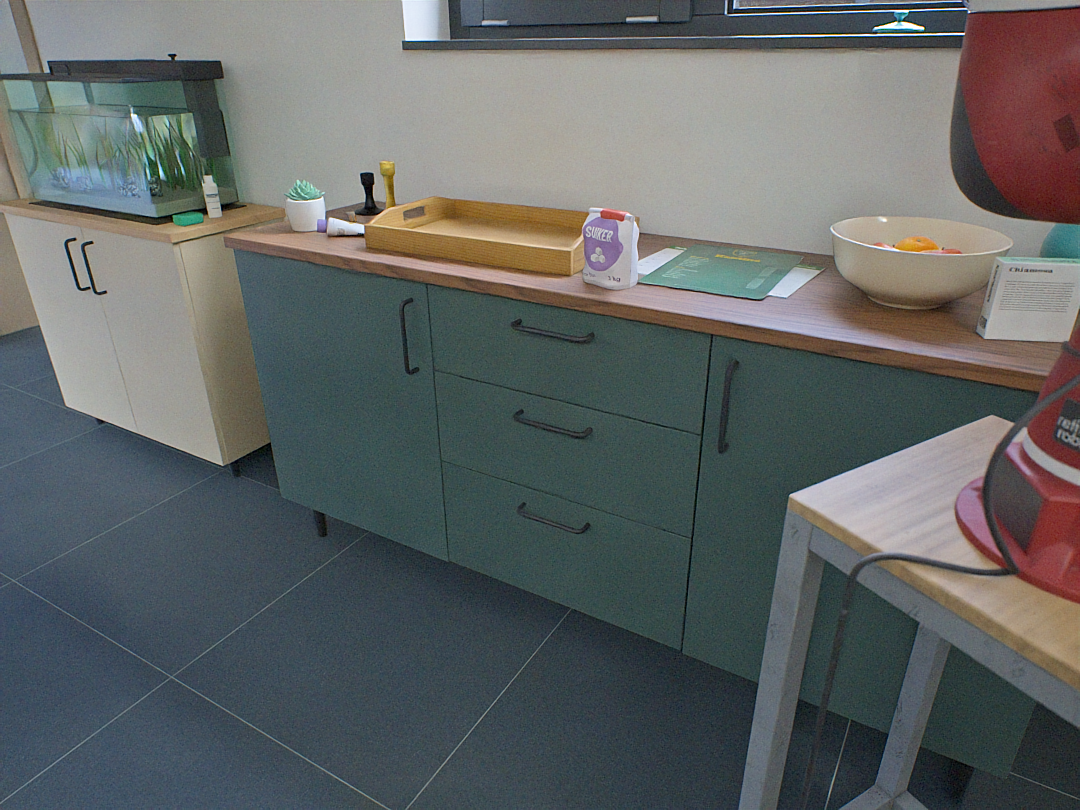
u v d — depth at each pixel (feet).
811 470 3.660
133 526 6.626
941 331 3.396
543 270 4.319
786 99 4.422
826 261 4.483
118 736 4.612
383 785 4.291
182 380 6.821
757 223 4.787
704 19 4.984
